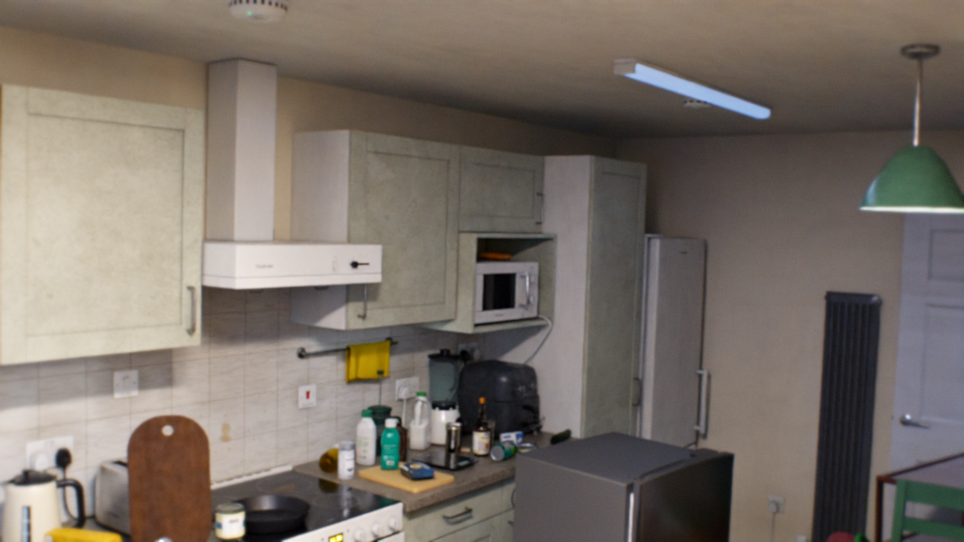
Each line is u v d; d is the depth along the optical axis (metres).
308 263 2.781
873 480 4.381
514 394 3.898
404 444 3.494
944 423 4.066
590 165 3.930
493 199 3.794
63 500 2.667
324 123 3.430
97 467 2.752
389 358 3.713
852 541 2.941
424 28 2.378
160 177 2.534
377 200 3.241
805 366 4.574
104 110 2.377
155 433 2.378
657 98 3.519
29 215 2.239
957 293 4.021
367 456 3.429
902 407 4.177
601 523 2.450
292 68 3.072
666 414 4.486
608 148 5.159
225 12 2.243
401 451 3.487
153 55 2.832
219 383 3.104
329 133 3.187
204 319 3.040
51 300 2.299
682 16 2.145
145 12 2.258
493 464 3.515
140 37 2.582
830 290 4.488
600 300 4.043
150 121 2.490
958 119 3.765
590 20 2.224
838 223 4.455
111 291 2.434
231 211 2.922
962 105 3.366
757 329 4.723
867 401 4.328
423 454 3.633
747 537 4.782
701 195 4.893
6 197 2.183
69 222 2.326
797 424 4.606
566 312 4.022
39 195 2.257
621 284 4.191
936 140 4.167
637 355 4.347
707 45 2.472
